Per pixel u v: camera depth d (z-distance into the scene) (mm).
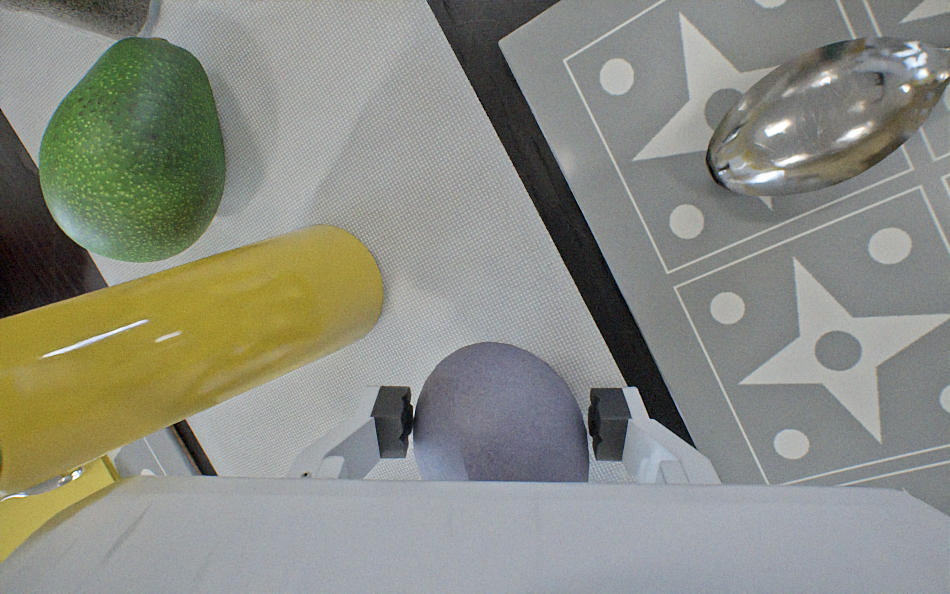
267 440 234
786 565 91
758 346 162
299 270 158
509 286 185
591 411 159
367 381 212
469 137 178
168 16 202
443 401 145
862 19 137
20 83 230
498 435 137
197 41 201
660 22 150
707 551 94
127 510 105
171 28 203
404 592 88
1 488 88
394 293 199
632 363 180
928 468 155
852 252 149
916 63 127
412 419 164
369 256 193
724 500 104
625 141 160
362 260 188
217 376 124
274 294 144
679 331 168
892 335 151
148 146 161
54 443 91
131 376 103
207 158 179
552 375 156
